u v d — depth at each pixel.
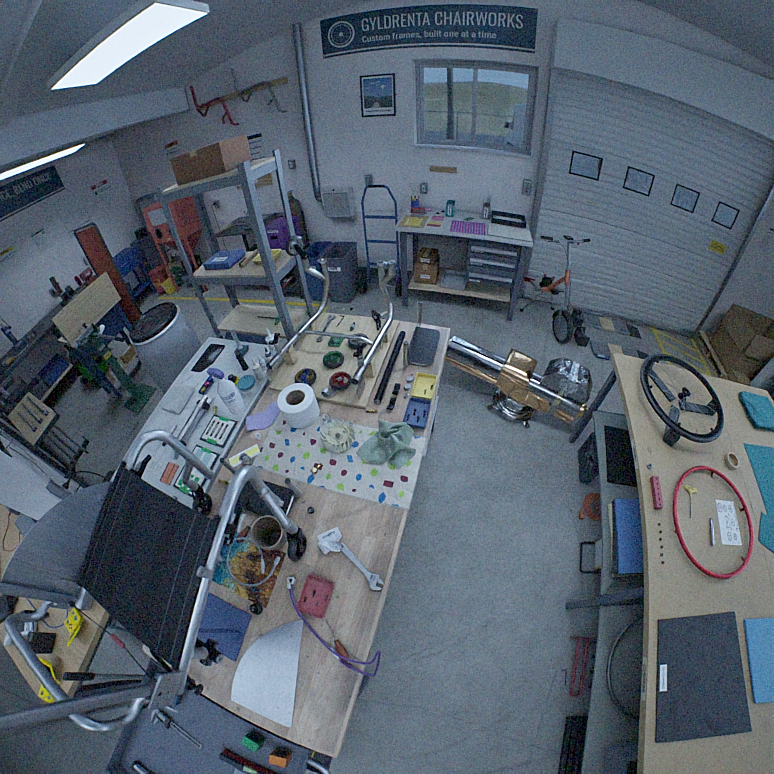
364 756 0.863
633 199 2.182
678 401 1.288
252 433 1.222
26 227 1.864
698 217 2.000
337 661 0.670
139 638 0.369
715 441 1.104
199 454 1.136
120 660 1.007
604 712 0.703
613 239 2.556
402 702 1.086
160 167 2.882
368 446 1.170
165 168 2.895
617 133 1.809
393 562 0.892
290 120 2.402
